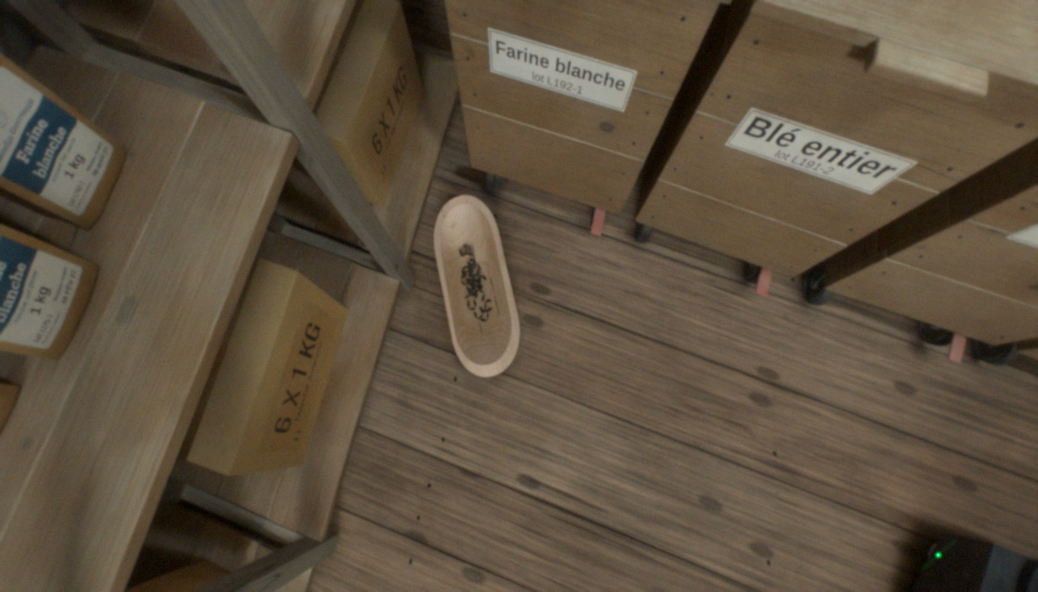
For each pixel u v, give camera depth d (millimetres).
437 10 1355
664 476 1024
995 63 471
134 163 523
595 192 989
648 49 621
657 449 1039
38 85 424
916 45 478
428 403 1064
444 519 1002
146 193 513
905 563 979
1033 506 1008
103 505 431
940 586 883
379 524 1003
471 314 1088
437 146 1121
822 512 1005
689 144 756
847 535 993
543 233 1173
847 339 1102
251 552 893
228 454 700
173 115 539
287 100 509
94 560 419
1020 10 479
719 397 1068
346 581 972
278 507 913
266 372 739
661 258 1155
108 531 425
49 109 434
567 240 1168
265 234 1063
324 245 1079
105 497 432
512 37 680
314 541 897
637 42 617
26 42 569
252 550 894
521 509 1007
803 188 748
